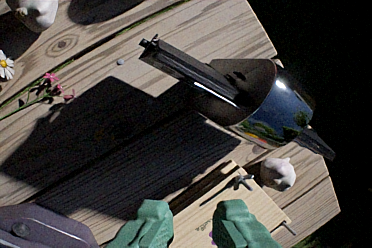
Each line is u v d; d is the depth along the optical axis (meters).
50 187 0.365
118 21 0.320
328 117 1.326
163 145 0.378
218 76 0.229
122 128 0.358
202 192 0.375
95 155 0.359
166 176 0.392
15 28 0.289
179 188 0.403
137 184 0.385
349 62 1.274
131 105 0.353
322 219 0.512
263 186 0.441
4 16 0.280
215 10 0.344
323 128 1.335
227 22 0.353
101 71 0.332
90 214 0.380
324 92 1.278
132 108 0.354
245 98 0.221
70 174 0.374
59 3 0.295
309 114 0.210
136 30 0.328
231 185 0.374
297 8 1.123
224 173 0.396
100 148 0.358
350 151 1.443
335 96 1.304
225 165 0.397
